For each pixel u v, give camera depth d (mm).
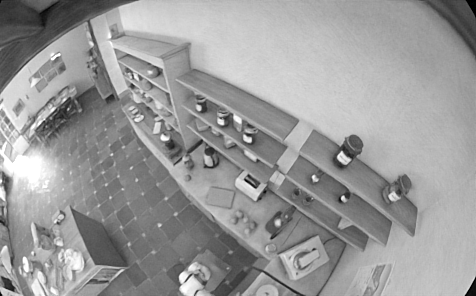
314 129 953
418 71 339
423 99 376
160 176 2796
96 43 2628
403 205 612
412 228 515
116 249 1943
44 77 2764
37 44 302
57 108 2949
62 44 2781
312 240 1235
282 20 651
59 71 3212
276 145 1198
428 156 450
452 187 328
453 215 249
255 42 839
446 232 252
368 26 405
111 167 2841
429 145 428
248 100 1070
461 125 220
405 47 333
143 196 2551
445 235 249
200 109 1349
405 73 396
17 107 2081
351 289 751
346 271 1008
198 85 1170
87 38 3491
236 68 1066
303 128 1010
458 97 197
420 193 553
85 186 2528
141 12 1276
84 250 1147
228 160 1975
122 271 1743
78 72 3930
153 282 1732
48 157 2842
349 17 438
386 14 310
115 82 3740
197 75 1260
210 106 1436
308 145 861
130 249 1989
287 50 752
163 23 1203
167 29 1228
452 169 319
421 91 369
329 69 666
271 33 740
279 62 832
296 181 1028
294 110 974
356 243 970
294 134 1094
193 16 962
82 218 1600
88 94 4524
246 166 1402
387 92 512
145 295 1578
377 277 604
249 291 1134
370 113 636
